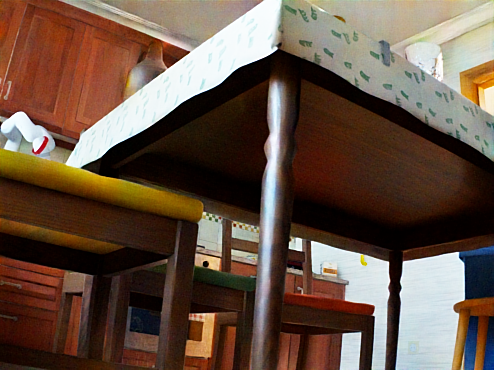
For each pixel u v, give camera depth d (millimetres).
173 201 908
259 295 800
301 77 921
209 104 1077
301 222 1768
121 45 3683
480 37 3559
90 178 842
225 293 1552
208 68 974
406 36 3985
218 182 1620
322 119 1222
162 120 1232
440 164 1389
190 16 4040
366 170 1480
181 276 895
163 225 906
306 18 863
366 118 1194
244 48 883
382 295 3775
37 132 3047
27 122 3051
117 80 3621
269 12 865
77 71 3466
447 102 1054
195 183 1576
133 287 1387
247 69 996
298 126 1268
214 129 1325
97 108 3504
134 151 1317
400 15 3754
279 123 868
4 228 1088
